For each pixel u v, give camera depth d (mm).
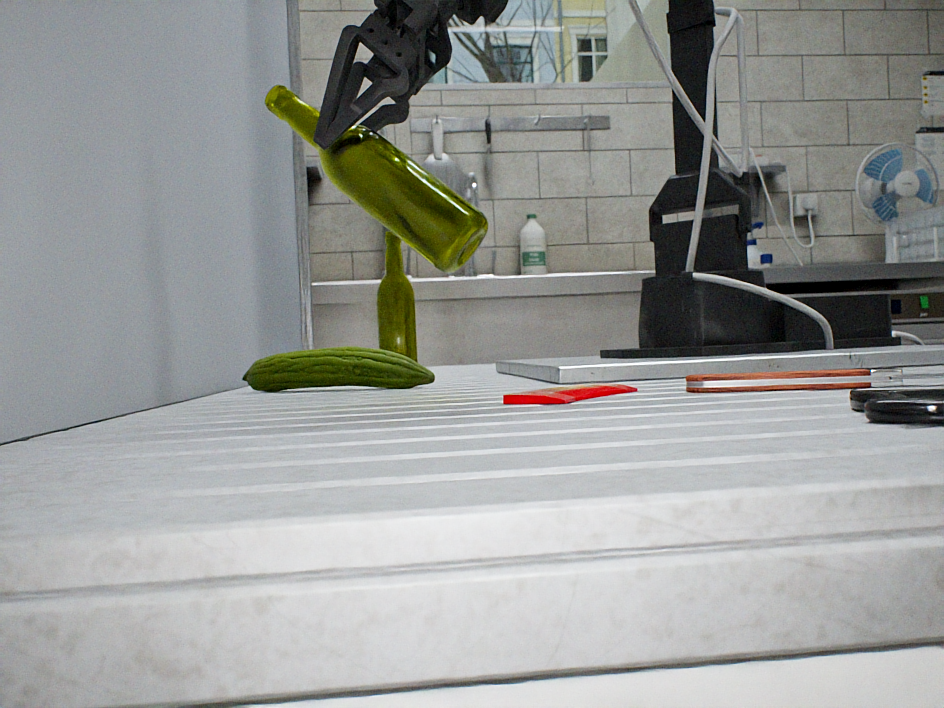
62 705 153
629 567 163
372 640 158
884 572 168
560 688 172
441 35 553
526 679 171
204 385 720
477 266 2548
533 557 166
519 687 171
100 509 181
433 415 397
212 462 255
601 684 173
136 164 553
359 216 2511
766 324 816
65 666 153
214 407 552
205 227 752
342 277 2504
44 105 407
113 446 319
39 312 391
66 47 439
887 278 2003
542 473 211
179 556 159
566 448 257
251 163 1026
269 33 1248
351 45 533
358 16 2515
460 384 723
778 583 166
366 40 532
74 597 155
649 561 164
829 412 323
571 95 2584
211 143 795
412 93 626
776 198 2654
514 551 165
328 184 2502
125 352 513
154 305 580
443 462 231
